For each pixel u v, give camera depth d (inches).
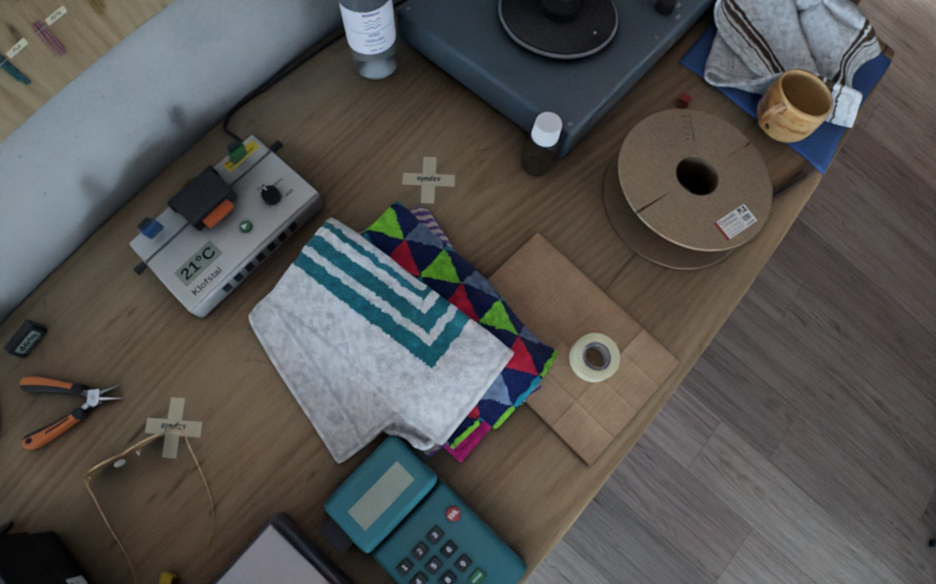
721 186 23.74
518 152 27.00
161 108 23.63
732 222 23.17
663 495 55.27
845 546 53.57
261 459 22.09
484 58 25.82
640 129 24.57
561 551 53.38
